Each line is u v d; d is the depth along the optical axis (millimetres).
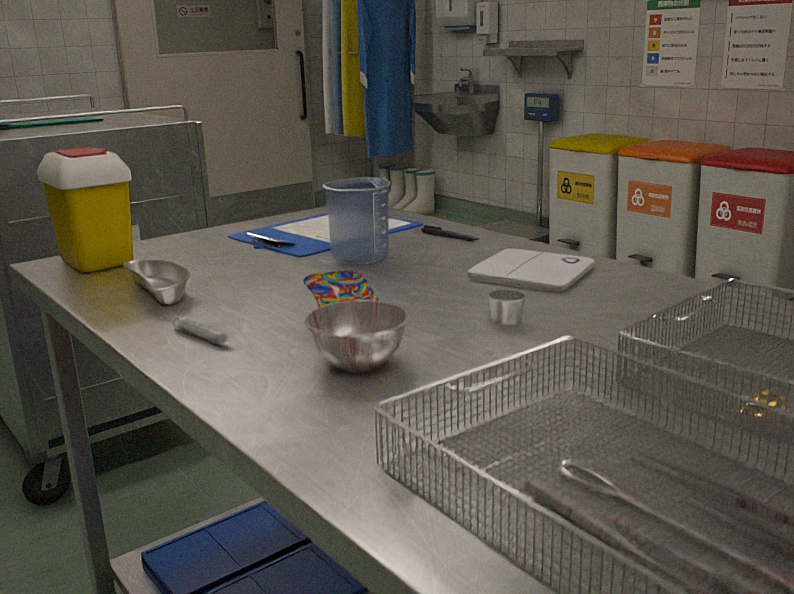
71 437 1438
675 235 3653
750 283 937
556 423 738
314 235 1467
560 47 4435
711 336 932
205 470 2321
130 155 2046
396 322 916
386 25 4981
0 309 1958
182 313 1083
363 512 617
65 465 2376
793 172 3193
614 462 675
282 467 686
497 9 4727
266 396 823
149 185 2095
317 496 641
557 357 894
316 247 1385
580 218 4073
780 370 834
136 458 2402
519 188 4929
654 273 1184
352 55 5101
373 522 604
